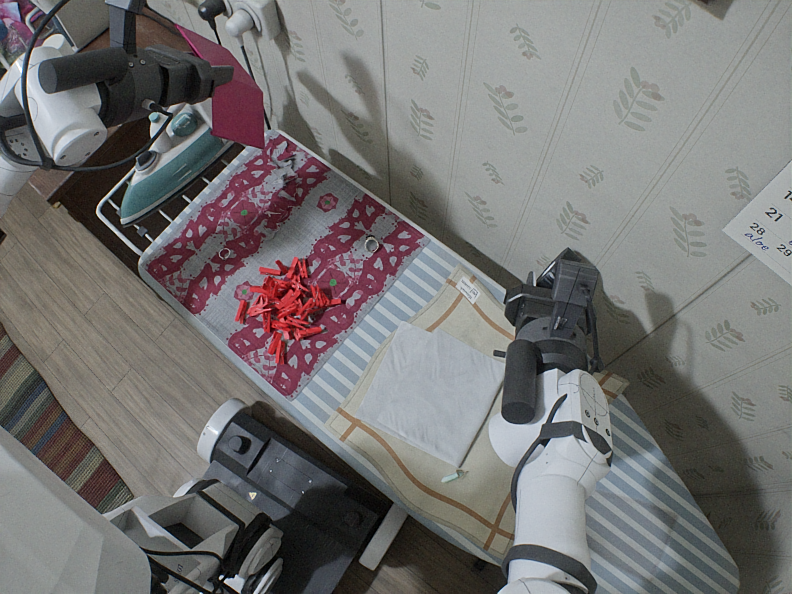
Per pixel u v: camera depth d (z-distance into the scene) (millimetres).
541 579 396
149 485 1635
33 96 507
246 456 1455
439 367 857
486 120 732
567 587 422
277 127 1251
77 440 1673
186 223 953
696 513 774
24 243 1925
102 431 1692
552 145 679
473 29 608
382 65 788
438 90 749
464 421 827
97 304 1835
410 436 821
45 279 1872
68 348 1785
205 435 1493
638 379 1006
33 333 1806
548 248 880
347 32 776
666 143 544
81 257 1896
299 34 864
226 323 892
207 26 1060
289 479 1454
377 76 820
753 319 646
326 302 881
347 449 825
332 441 830
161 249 938
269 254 929
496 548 771
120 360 1768
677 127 517
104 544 376
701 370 825
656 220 648
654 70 483
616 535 770
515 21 556
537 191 780
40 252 1909
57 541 344
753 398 772
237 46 1047
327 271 916
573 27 510
